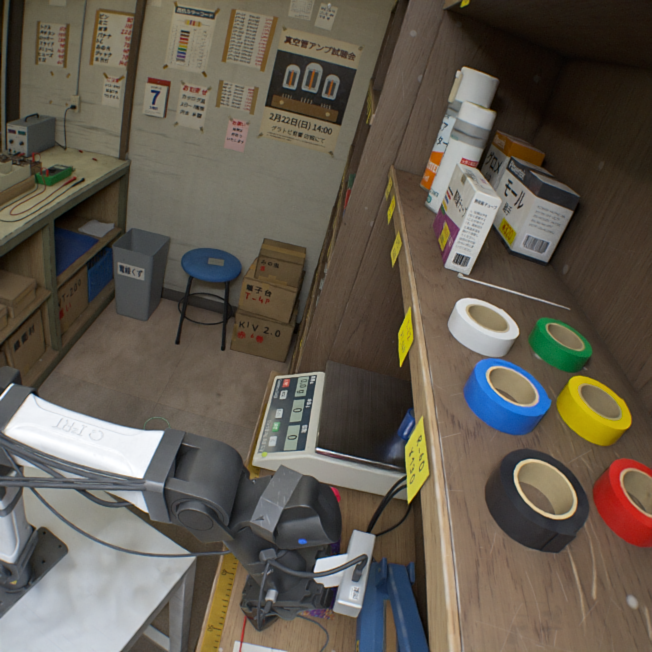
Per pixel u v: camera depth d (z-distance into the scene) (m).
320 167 2.148
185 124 2.067
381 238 0.913
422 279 0.460
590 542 0.236
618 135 0.506
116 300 2.347
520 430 0.298
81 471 0.348
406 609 0.605
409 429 0.890
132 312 2.383
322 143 2.081
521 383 0.328
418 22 0.716
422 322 0.391
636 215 0.450
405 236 0.547
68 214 2.341
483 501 0.246
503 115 0.756
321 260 1.717
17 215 1.474
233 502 0.402
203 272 2.120
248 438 1.977
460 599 0.193
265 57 1.876
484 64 0.710
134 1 1.744
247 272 2.251
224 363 2.325
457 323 0.381
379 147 0.852
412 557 0.818
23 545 0.540
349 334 1.047
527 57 0.693
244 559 0.429
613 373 0.413
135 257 2.177
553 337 0.394
